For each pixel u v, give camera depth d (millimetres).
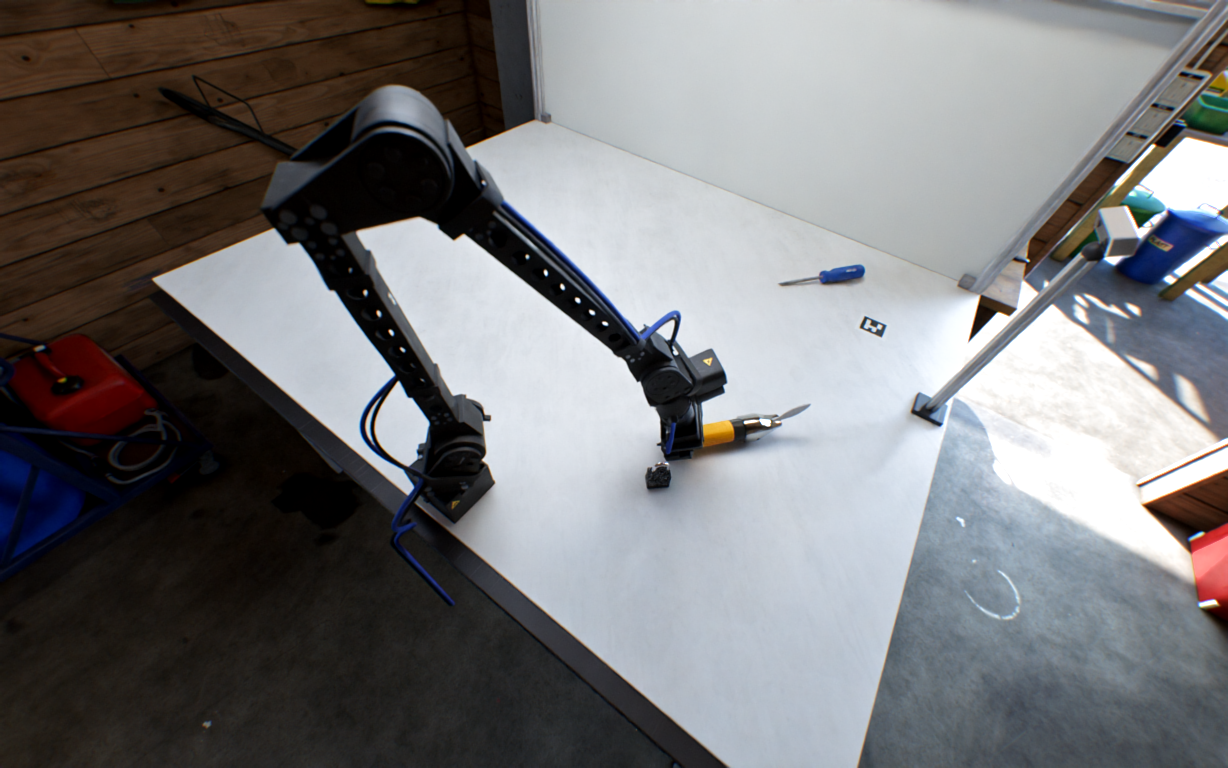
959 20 932
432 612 1430
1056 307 2723
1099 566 1697
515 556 680
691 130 1403
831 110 1158
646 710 575
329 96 2000
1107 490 1916
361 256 388
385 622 1403
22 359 1498
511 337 969
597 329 549
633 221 1298
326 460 1600
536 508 731
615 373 927
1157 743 1355
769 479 797
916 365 1009
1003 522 1783
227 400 1868
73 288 1636
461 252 1145
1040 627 1541
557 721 1279
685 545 711
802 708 586
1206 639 1558
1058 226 1494
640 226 1284
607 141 1604
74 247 1586
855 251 1287
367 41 2017
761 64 1185
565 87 1567
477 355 929
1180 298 2886
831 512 766
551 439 815
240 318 945
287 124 1923
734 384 932
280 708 1251
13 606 1355
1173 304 2837
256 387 842
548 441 812
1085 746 1337
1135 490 1926
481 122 2717
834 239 1319
